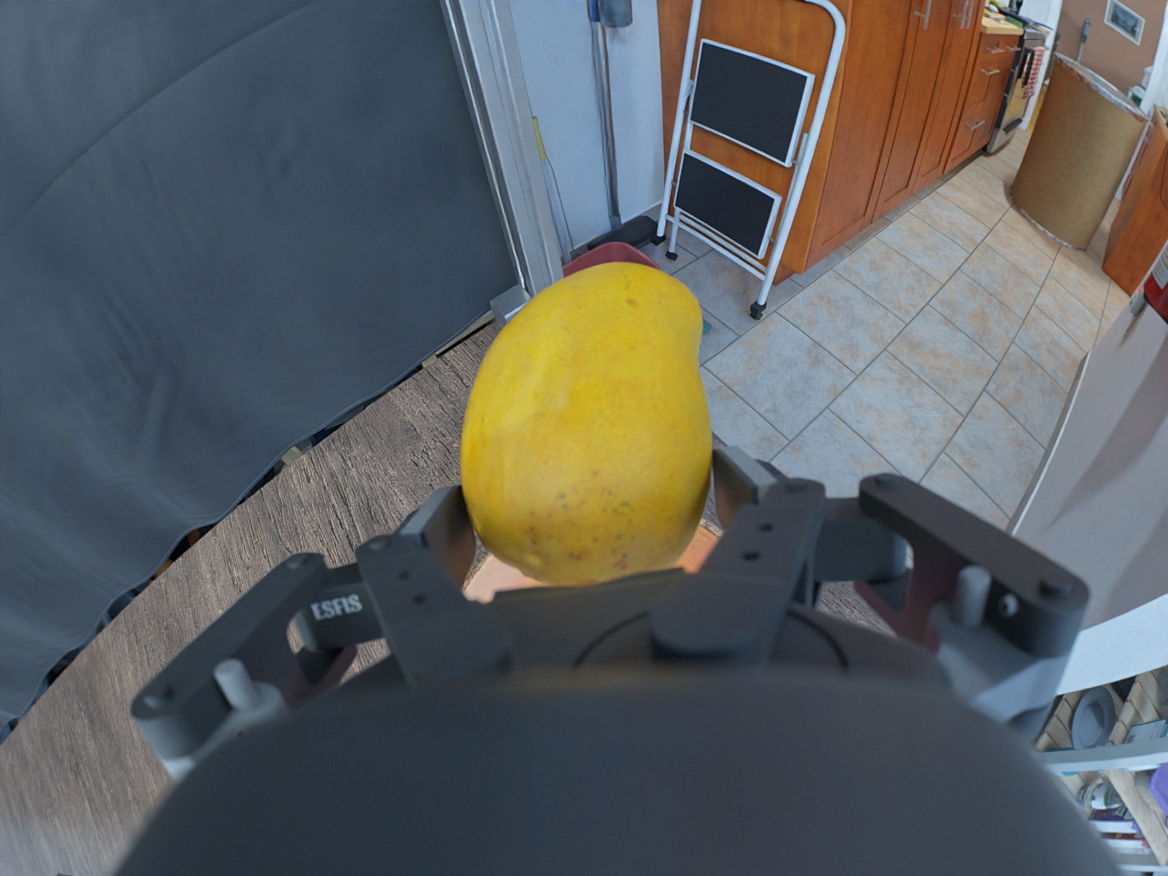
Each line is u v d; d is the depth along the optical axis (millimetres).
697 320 159
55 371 261
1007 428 1227
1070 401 1169
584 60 1155
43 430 283
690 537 130
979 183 1887
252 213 325
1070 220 1510
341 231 395
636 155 1534
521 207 449
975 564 57
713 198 1333
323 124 317
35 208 184
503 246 542
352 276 434
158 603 450
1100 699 650
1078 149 1231
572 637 64
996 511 1112
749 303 1563
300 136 310
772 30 919
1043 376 1296
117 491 387
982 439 1224
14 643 333
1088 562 524
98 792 317
